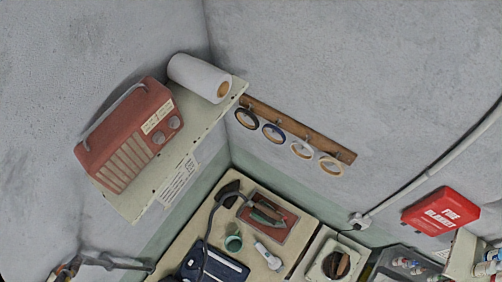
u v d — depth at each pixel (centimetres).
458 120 43.3
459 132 45.0
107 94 51.9
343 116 67.3
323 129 77.2
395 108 53.7
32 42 28.8
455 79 37.8
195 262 117.7
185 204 122.3
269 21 56.9
